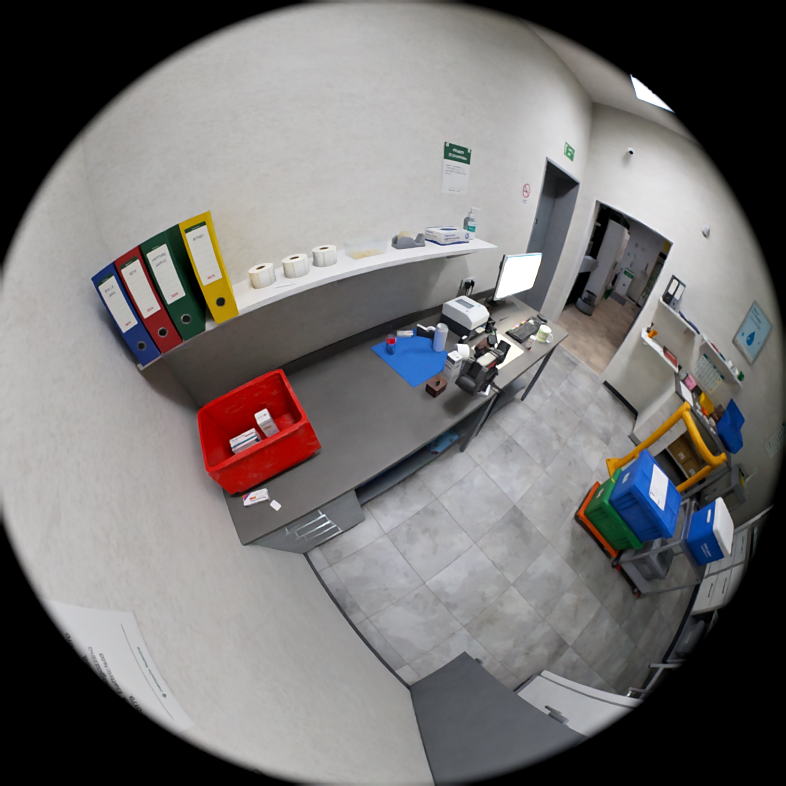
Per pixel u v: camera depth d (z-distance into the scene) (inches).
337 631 32.08
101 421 10.92
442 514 62.68
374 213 34.63
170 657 4.19
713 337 31.74
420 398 44.27
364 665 26.60
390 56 10.58
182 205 17.20
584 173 50.05
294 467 35.41
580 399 89.04
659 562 27.68
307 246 32.96
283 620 21.05
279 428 39.69
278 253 31.05
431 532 59.42
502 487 66.91
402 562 54.15
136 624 4.09
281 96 12.36
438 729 10.74
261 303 25.85
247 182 20.52
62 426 6.02
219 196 19.67
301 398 44.14
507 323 61.35
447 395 44.73
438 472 71.12
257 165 19.40
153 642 4.11
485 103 21.83
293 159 21.33
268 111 13.58
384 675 27.84
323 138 20.64
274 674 10.54
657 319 56.83
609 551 43.68
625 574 38.91
